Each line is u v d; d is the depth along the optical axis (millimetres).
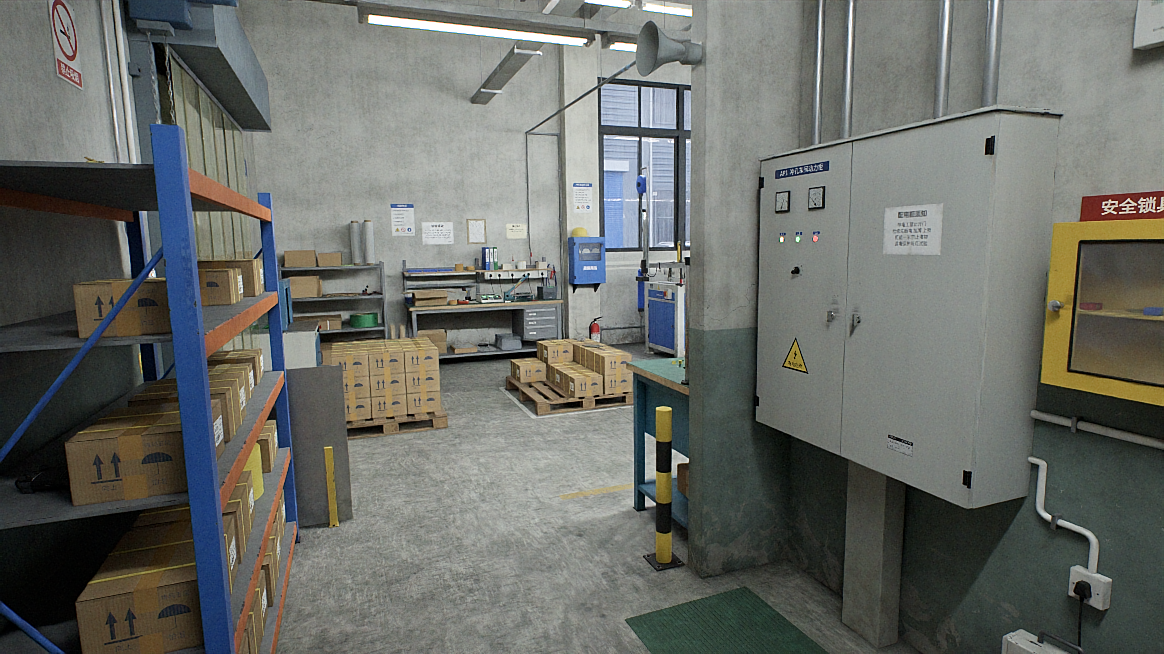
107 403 2579
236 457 1795
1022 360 1784
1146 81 1534
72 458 1449
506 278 8434
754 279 2709
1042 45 1754
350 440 4911
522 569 2905
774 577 2800
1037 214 1735
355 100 7783
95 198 2111
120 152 2846
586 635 2406
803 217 2340
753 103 2603
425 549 3114
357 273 8031
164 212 1369
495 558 3012
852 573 2394
